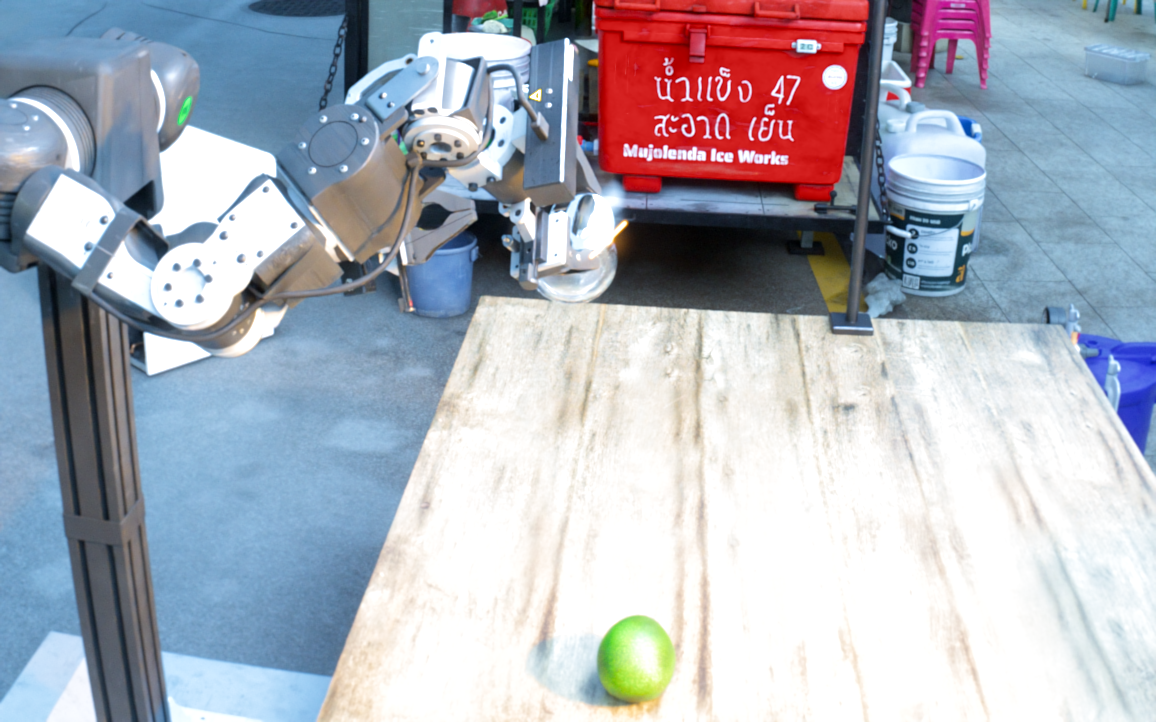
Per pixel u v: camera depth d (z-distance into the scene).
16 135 0.972
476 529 1.420
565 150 0.984
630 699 1.120
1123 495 1.529
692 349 1.920
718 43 3.697
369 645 1.200
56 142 1.004
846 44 3.697
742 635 1.254
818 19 3.697
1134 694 1.151
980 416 1.737
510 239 1.055
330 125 0.958
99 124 1.095
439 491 1.494
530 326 1.969
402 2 4.300
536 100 1.014
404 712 1.107
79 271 0.928
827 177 3.790
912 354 1.930
